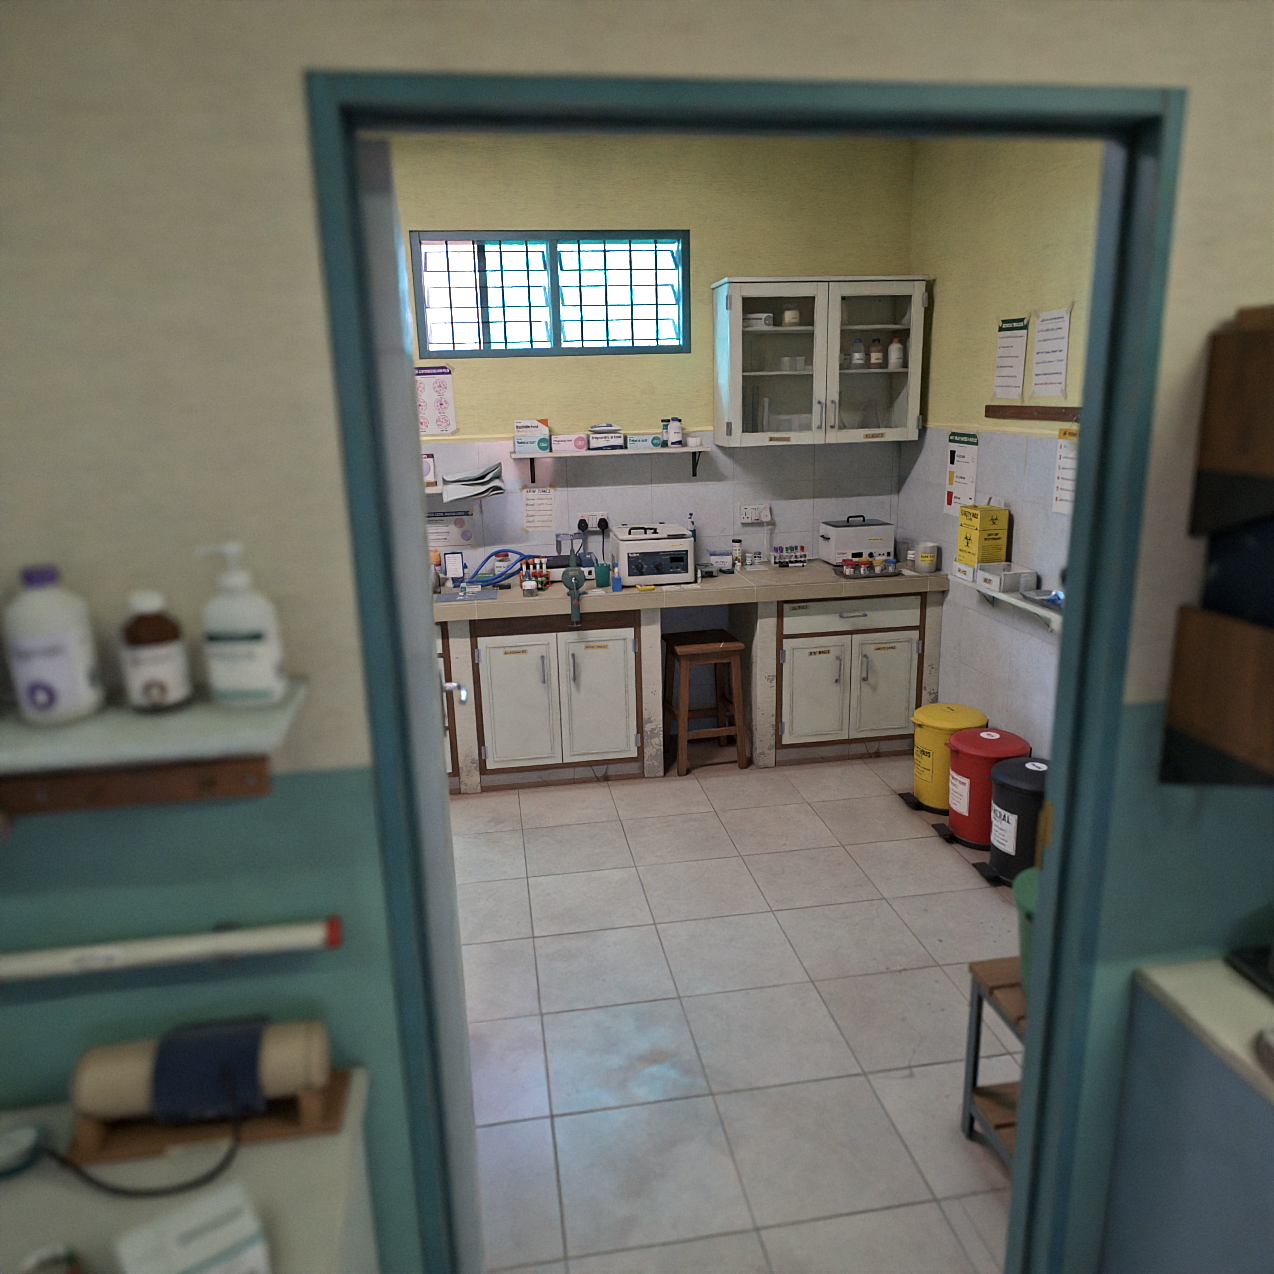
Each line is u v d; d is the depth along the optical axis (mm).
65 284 1075
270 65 1054
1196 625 1361
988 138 1261
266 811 1260
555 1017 2720
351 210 1146
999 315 3782
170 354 1109
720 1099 2389
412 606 1358
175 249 1084
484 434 4410
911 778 4287
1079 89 1192
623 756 4326
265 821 1263
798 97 1144
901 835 3751
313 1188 1156
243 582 1087
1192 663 1374
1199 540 1378
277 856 1277
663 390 4488
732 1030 2644
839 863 3546
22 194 1047
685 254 4364
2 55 1014
